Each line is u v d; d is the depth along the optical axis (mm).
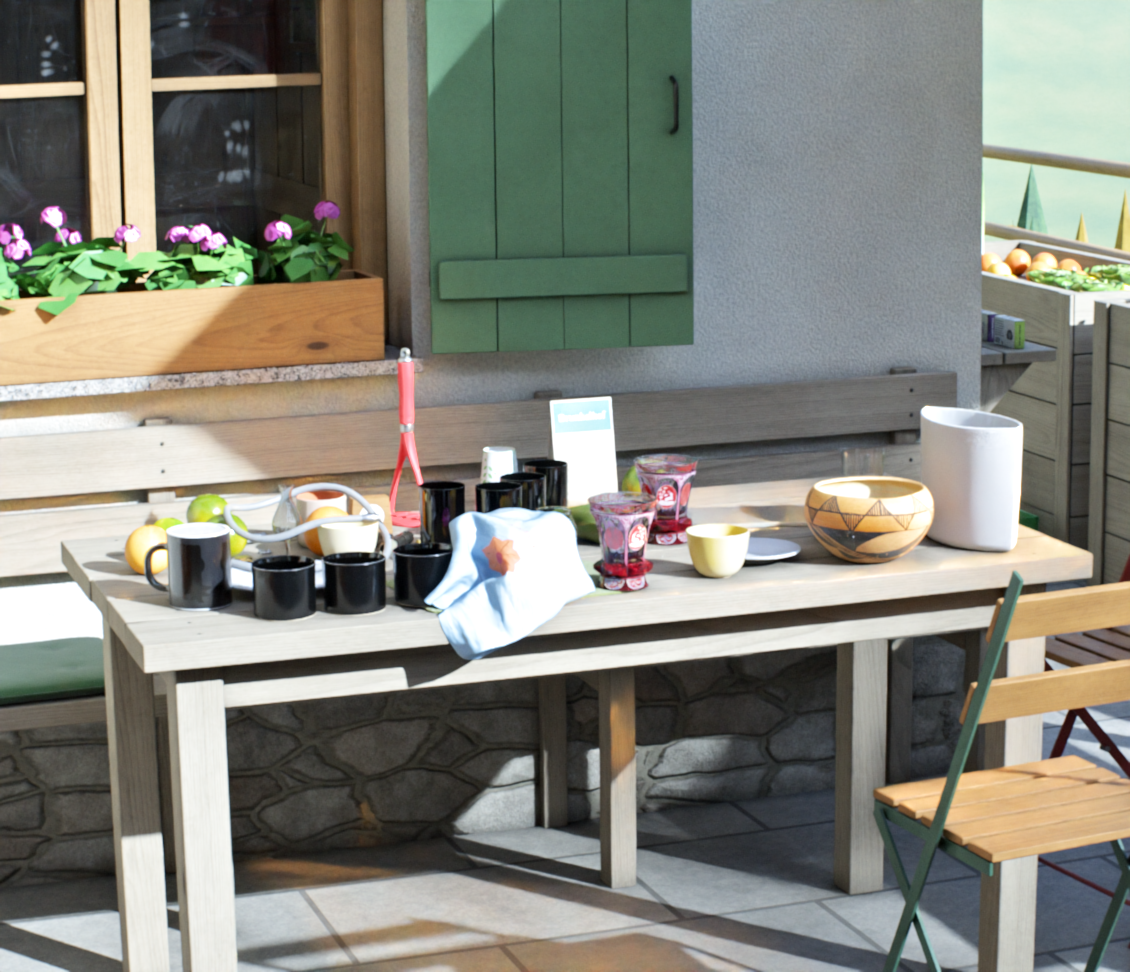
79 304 4616
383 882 4842
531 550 3757
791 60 5065
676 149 4843
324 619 3716
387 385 4902
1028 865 4197
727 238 5084
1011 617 3454
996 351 5492
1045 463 7280
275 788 4958
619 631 3897
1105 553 7005
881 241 5199
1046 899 4695
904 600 4054
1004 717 3608
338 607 3736
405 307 4931
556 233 4833
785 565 4020
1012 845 3599
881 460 5225
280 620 3703
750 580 3925
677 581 3924
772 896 4745
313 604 3730
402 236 4916
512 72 4764
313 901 4742
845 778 4722
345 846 5028
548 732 5107
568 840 5071
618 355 5049
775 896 4745
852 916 4635
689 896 4752
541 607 3738
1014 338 5518
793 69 5069
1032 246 8357
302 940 4547
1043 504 7308
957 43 5180
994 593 4107
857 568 3993
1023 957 4227
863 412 5193
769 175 5091
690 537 3925
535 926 4610
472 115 4766
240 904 4726
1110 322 6890
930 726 5426
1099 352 6934
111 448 4690
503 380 4978
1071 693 3635
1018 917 4209
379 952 4489
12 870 4808
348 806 5015
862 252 5188
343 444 4838
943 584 3989
